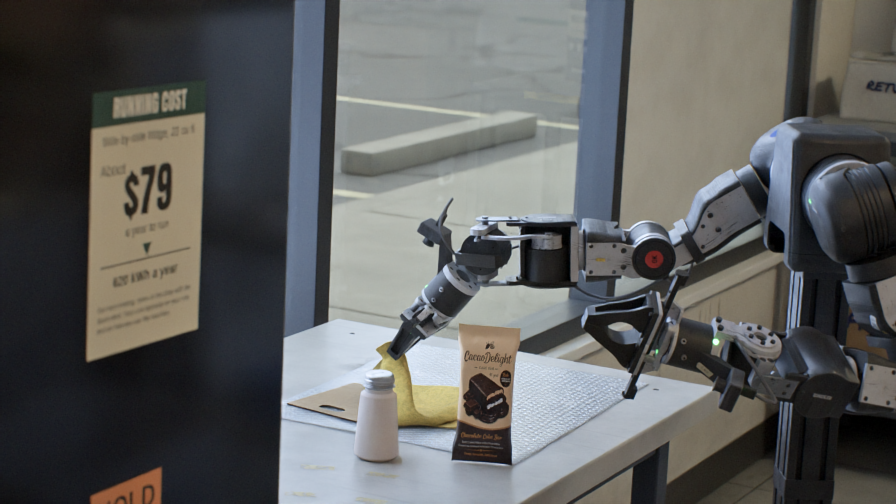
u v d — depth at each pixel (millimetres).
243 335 1655
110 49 1454
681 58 4711
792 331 2403
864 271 2388
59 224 1432
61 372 1457
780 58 5291
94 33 1436
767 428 5426
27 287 1411
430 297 2745
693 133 4839
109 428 1515
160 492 1583
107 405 1509
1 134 1366
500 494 2513
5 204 1379
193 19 1536
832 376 2343
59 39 1404
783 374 2377
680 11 4667
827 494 2604
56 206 1426
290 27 1652
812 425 2586
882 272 2382
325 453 2640
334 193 9589
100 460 1511
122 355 1517
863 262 2398
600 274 2703
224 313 1627
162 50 1508
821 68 5414
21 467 1433
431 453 2660
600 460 2681
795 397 2351
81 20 1422
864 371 2377
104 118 1459
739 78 5053
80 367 1475
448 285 2730
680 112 4751
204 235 1587
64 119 1421
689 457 4958
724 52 4941
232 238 1622
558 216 2734
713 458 5095
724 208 2687
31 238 1408
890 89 5219
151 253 1530
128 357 1524
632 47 4460
